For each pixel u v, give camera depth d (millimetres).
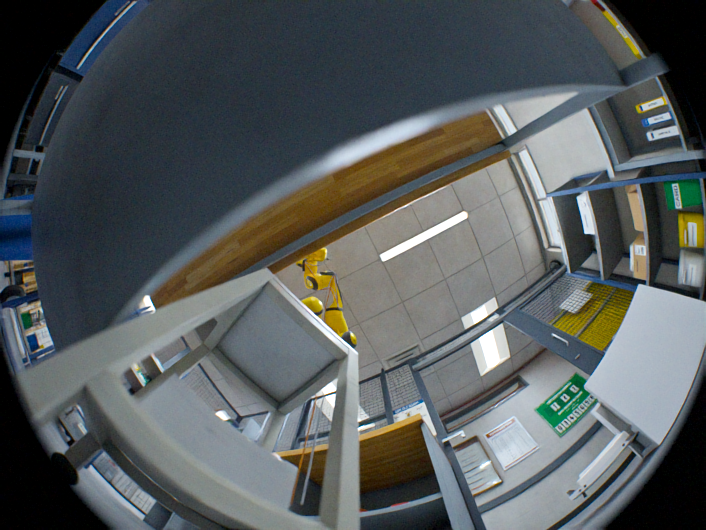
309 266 1279
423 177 648
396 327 2625
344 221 664
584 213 1238
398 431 879
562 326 1369
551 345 1289
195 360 510
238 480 152
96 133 110
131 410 93
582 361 923
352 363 555
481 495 1191
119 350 123
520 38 103
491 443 1832
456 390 2746
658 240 546
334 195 713
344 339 1087
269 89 115
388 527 490
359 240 2514
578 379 1703
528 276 2559
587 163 1211
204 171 121
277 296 568
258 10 102
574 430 1147
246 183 123
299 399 606
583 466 637
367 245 2520
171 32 98
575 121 1091
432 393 2746
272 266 739
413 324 2629
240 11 101
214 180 122
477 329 2256
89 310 136
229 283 402
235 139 119
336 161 136
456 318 2616
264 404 611
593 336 1006
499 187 2432
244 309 594
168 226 125
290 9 104
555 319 1558
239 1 98
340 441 284
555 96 1134
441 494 461
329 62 113
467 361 2690
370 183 709
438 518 486
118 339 129
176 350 2706
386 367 2697
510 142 595
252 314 614
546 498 635
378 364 2683
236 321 617
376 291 2577
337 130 119
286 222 723
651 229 539
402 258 2535
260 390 633
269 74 114
